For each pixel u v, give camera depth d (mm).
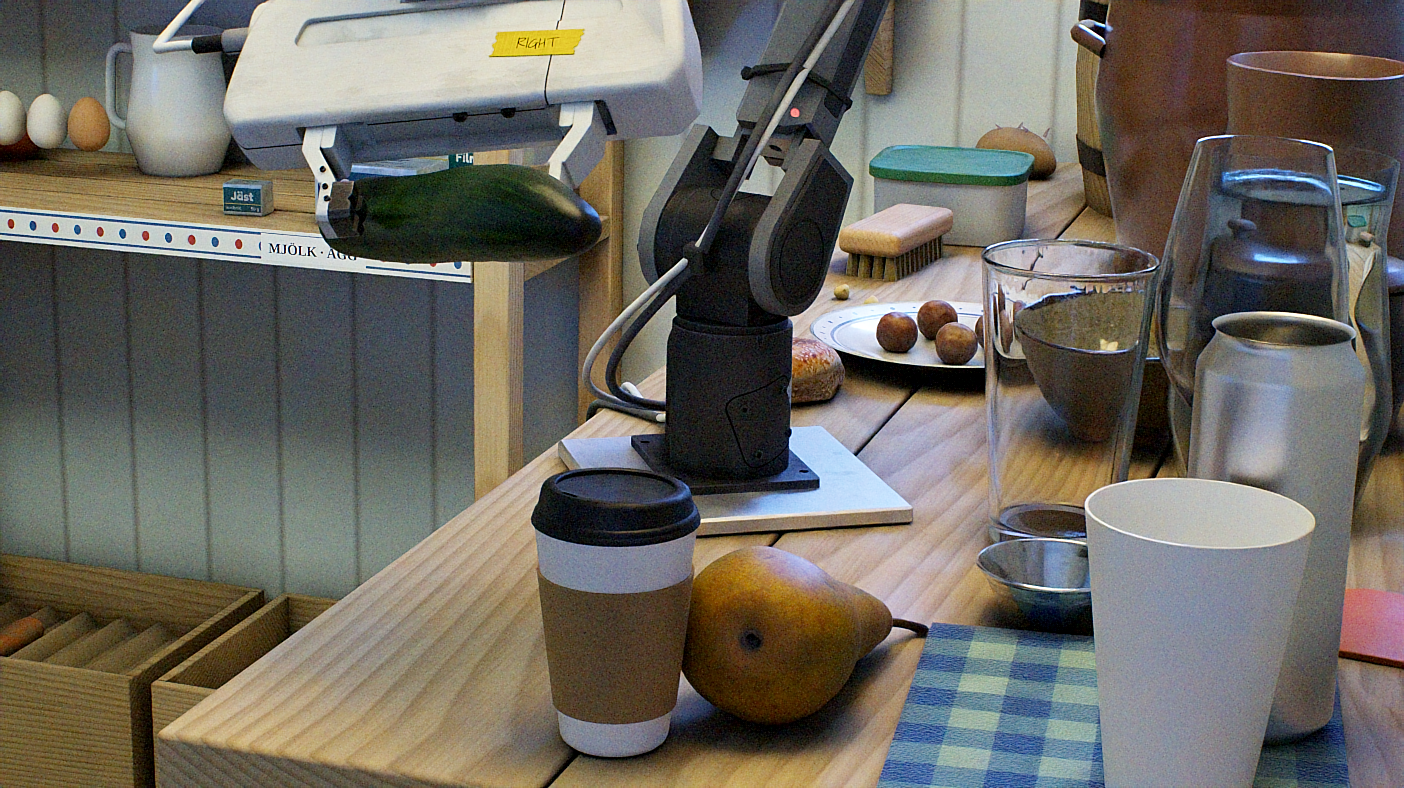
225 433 2767
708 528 1231
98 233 2379
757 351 1262
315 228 2324
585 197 2515
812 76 1270
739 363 1262
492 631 1098
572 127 979
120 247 2376
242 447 2765
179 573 2833
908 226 1837
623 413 1454
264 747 967
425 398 2677
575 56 990
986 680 1044
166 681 2508
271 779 968
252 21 1063
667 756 967
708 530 1231
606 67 982
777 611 963
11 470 2871
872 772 956
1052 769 955
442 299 2641
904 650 1085
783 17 1301
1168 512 948
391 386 2686
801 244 1252
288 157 1030
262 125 1013
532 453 2653
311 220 2361
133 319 2768
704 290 1266
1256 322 986
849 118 2451
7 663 2549
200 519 2806
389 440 2704
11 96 2519
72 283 2781
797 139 1274
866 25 1300
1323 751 976
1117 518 939
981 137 2286
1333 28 1676
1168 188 1739
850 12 1290
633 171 2537
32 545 2888
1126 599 889
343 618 1109
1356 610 1136
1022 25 2375
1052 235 2008
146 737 2553
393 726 990
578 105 985
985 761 961
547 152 2561
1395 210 1519
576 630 943
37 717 2554
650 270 1279
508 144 1012
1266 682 898
